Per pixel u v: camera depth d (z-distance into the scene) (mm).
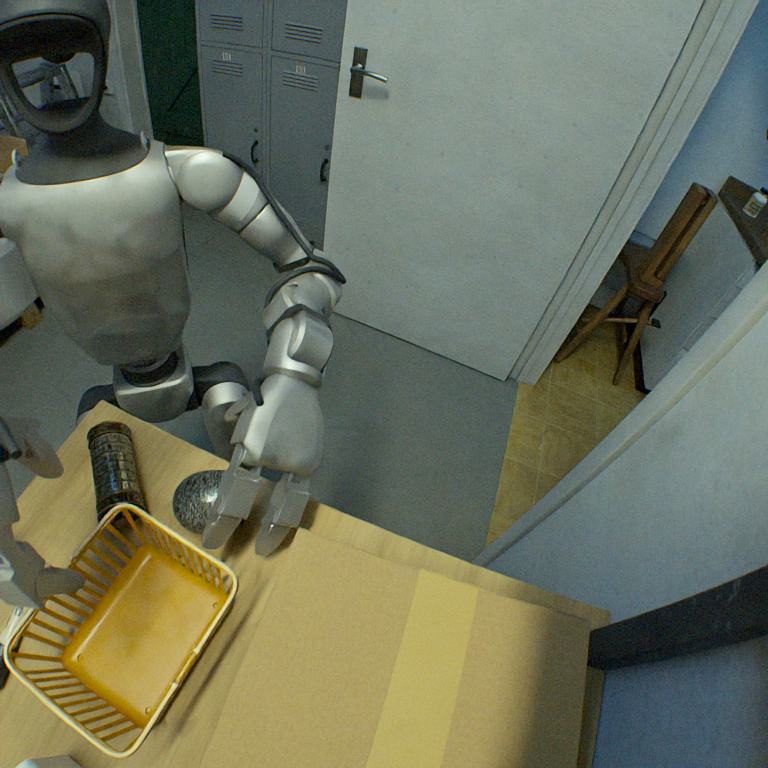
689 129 978
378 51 1098
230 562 418
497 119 1126
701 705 277
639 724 332
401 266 1624
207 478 404
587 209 1208
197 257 2038
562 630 300
